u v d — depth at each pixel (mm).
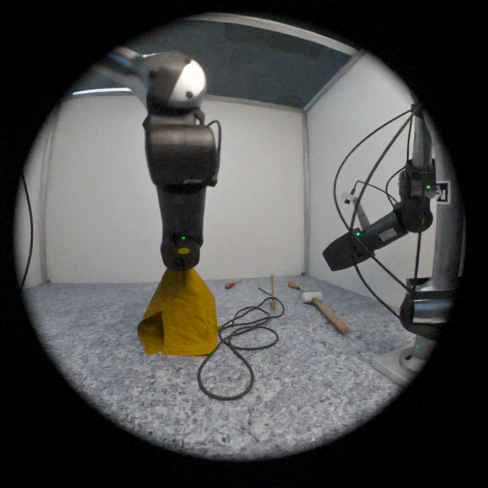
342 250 508
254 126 1044
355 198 524
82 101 849
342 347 385
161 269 952
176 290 410
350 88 738
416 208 374
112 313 553
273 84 2378
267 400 257
